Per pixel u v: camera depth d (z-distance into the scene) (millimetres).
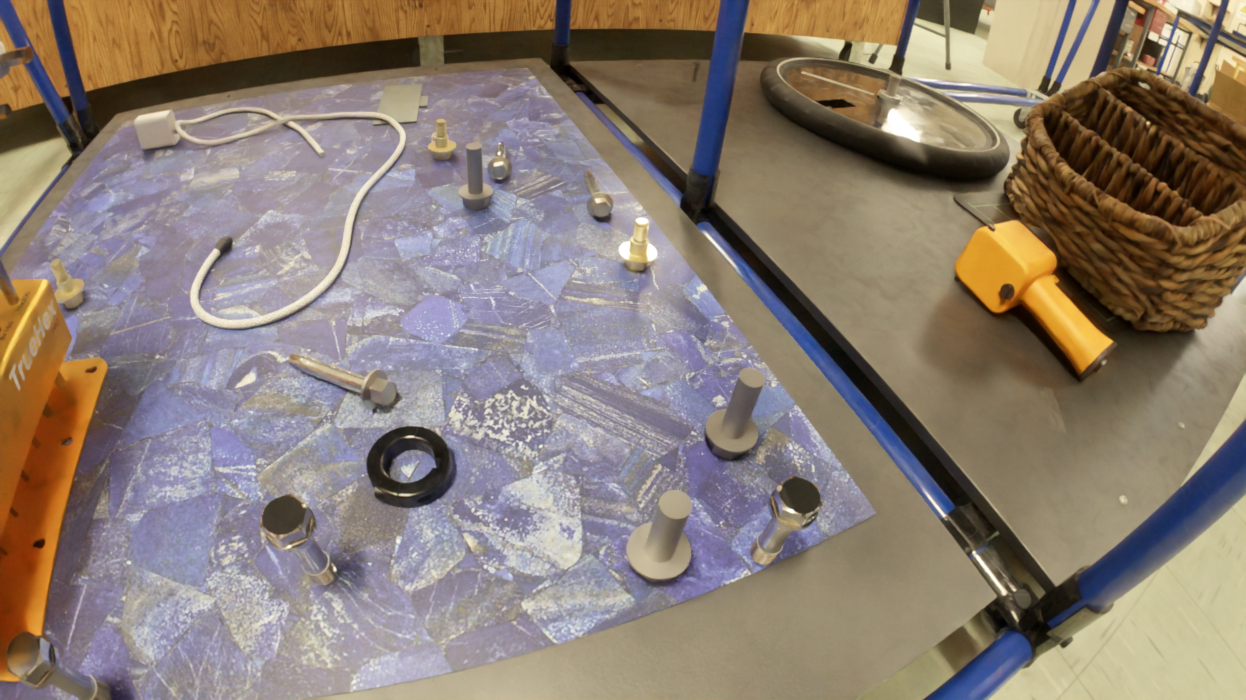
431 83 869
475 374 394
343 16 1136
